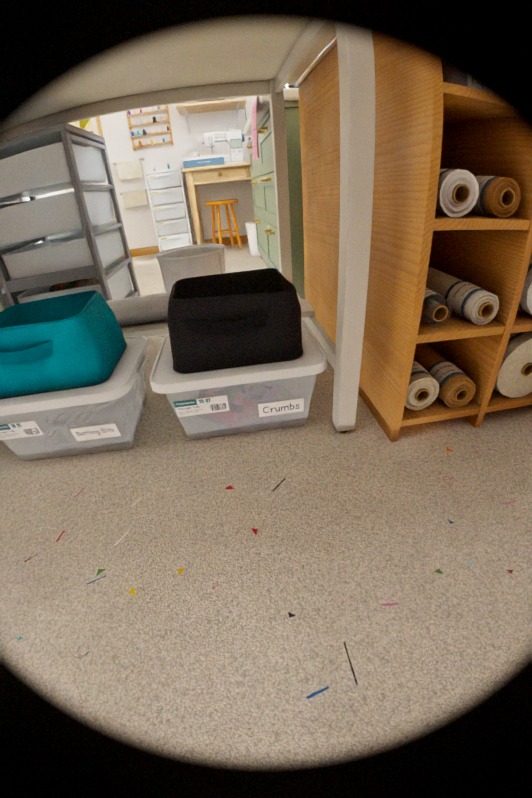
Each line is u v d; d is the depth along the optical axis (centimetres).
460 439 75.4
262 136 159.1
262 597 49.6
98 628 46.2
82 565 55.5
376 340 77.5
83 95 83.3
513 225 52.6
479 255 67.7
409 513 60.2
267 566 54.0
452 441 75.1
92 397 67.0
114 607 49.1
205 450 79.4
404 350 64.7
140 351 83.1
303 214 129.4
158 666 41.7
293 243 145.2
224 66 80.7
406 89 46.5
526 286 61.8
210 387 69.3
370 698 36.7
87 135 89.8
